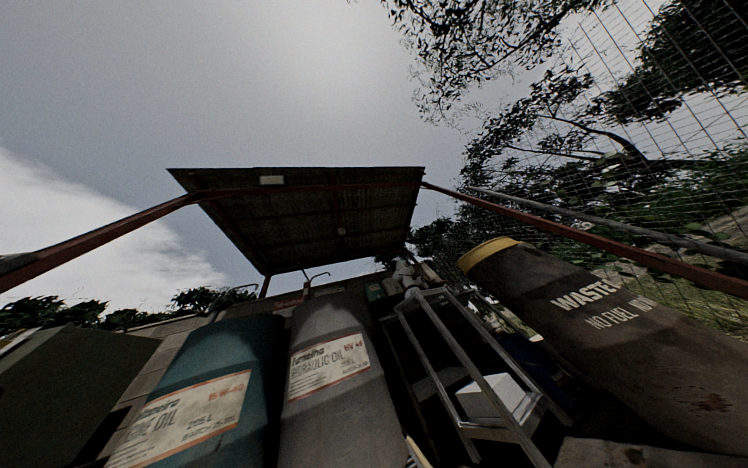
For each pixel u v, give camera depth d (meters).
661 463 0.461
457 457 0.786
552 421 0.765
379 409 0.656
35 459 0.804
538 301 0.780
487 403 0.737
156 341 1.405
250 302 2.042
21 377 0.815
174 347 1.582
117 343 1.172
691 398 0.470
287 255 2.640
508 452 0.699
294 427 0.599
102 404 1.044
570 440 0.638
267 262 2.600
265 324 0.974
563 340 0.706
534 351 0.951
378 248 3.312
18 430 0.781
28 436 0.800
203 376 0.686
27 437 0.797
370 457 0.531
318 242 2.661
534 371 0.885
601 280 0.749
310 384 0.684
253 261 2.489
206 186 1.625
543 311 0.760
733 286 0.593
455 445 0.872
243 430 0.616
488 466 0.672
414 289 1.362
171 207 1.153
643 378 0.533
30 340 0.899
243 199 1.814
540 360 0.911
